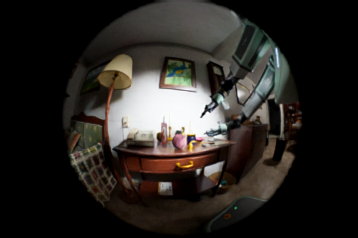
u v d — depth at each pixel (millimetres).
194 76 864
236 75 247
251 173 600
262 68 743
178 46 878
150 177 680
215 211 207
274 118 2241
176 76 823
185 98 849
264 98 223
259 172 486
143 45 718
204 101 911
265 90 204
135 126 693
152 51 763
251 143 582
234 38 404
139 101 716
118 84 552
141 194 343
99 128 445
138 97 714
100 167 243
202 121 888
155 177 697
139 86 719
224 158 480
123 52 619
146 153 323
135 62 698
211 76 904
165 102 789
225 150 483
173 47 854
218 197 423
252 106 317
